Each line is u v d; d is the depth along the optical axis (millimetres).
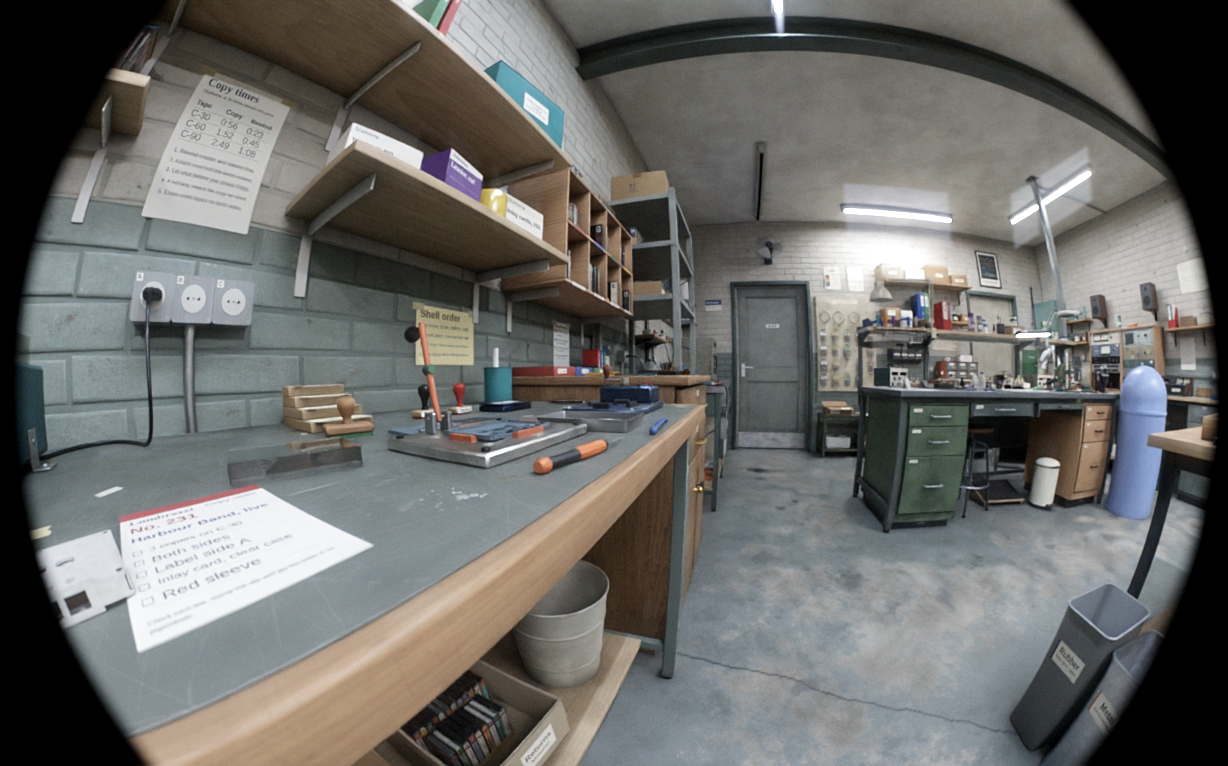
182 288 225
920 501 1466
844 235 3477
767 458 3581
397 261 677
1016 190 1554
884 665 668
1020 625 505
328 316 528
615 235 1419
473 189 593
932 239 3025
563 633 613
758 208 3313
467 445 275
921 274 2962
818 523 1839
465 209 537
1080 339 1696
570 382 950
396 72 407
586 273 1120
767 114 1879
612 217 1326
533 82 1073
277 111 301
